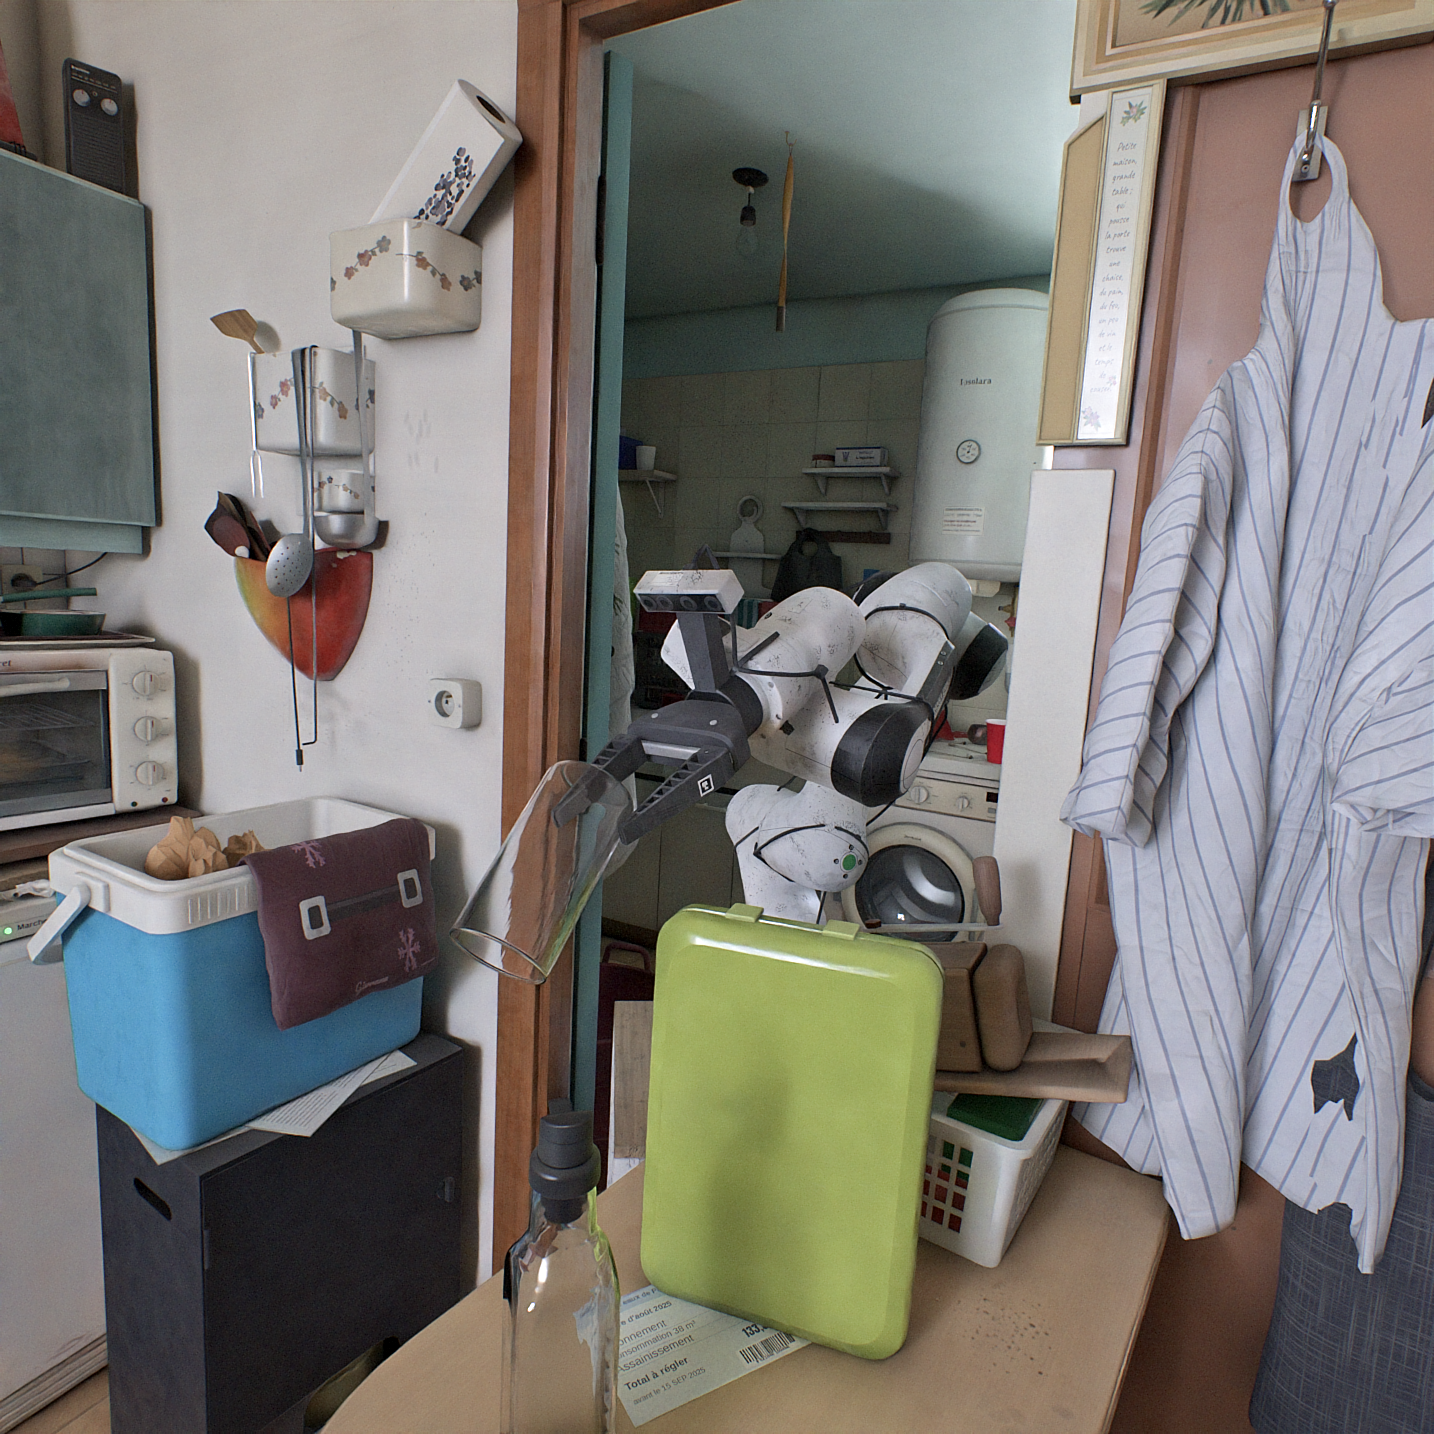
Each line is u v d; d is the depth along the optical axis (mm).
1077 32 863
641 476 3603
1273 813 834
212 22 1450
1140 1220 855
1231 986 812
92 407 1522
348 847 1190
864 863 1152
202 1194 1050
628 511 3818
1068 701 952
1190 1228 845
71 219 1463
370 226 1174
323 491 1356
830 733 837
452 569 1322
